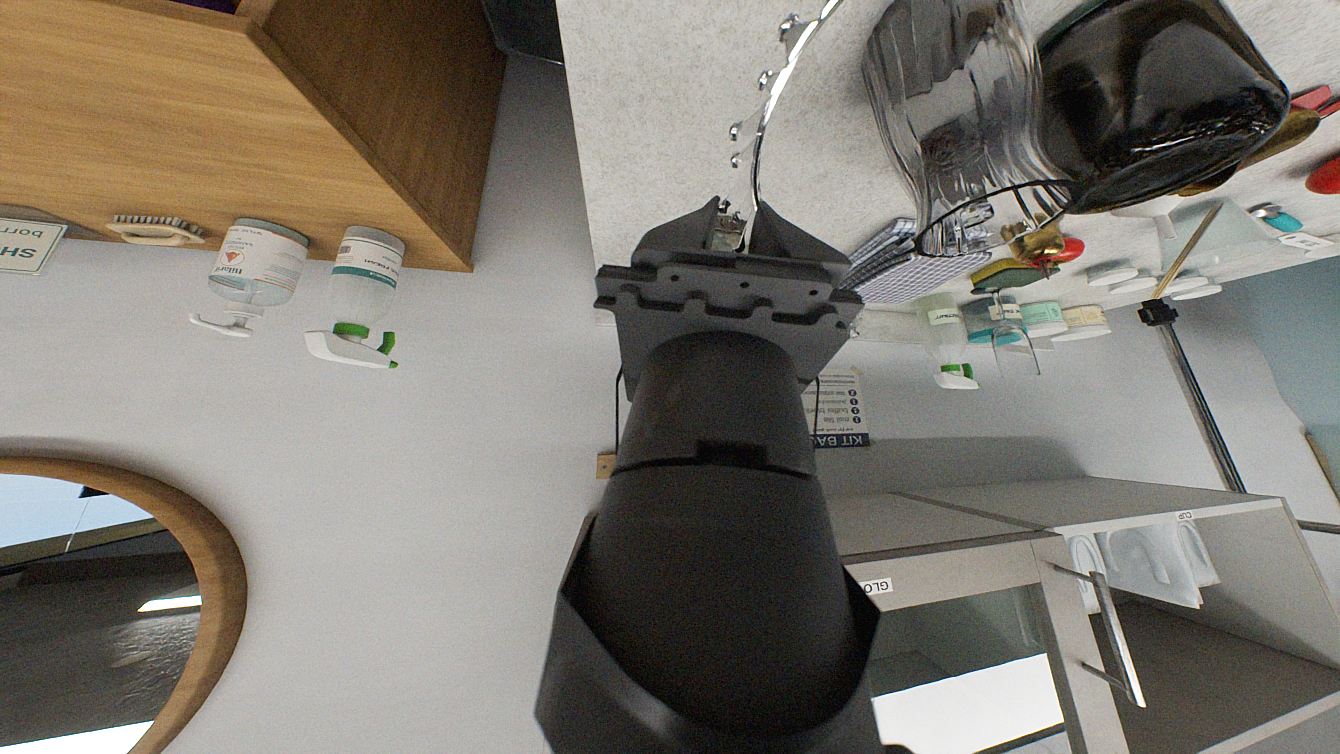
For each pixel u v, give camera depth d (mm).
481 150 572
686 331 100
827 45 218
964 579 345
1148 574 541
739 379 83
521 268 582
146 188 341
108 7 196
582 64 227
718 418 72
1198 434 927
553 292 585
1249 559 571
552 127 678
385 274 416
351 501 440
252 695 373
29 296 417
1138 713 430
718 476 61
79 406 402
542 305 574
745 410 75
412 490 459
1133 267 548
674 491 60
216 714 363
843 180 340
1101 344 930
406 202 371
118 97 248
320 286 499
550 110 689
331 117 274
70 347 414
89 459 392
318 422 454
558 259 604
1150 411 903
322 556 418
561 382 546
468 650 428
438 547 449
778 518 57
